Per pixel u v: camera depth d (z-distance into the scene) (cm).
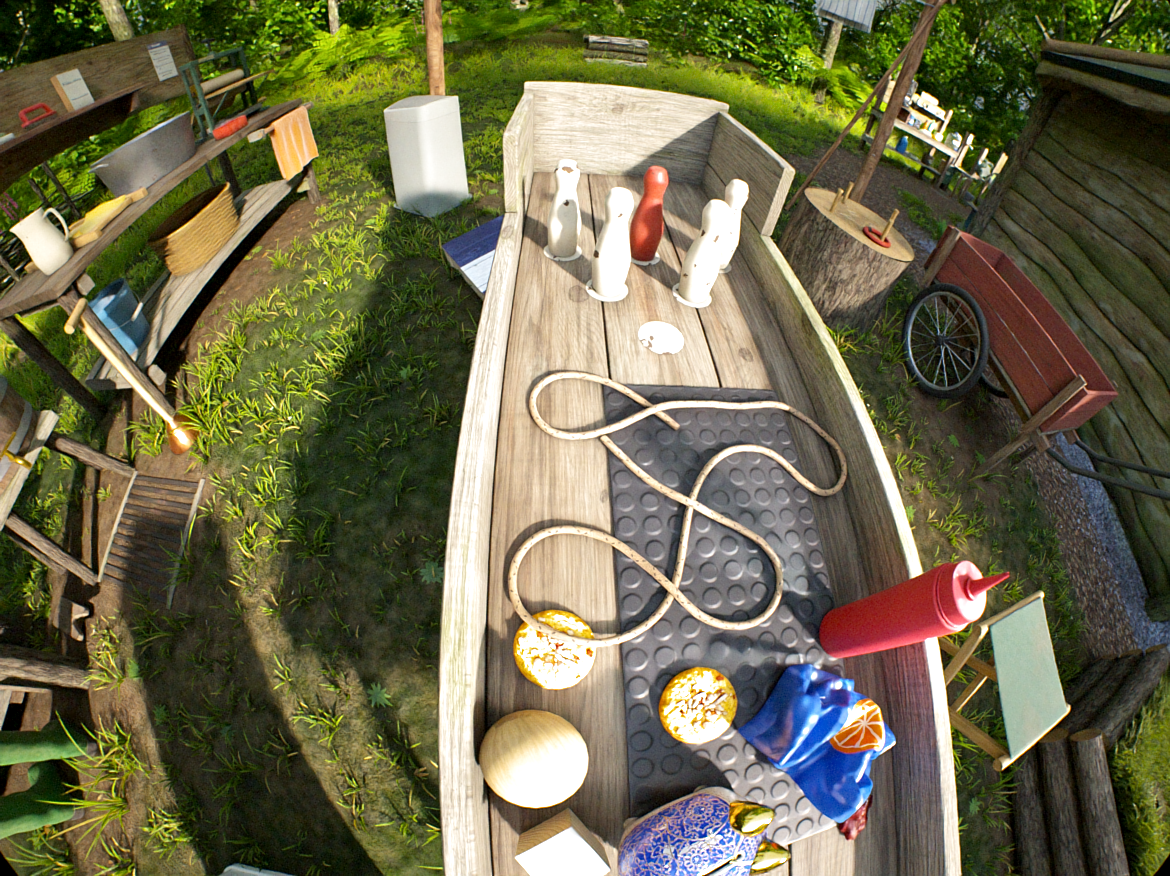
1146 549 87.9
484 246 147.5
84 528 75.1
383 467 106.6
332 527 95.1
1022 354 91.1
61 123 45.6
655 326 54.4
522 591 34.5
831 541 38.8
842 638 29.1
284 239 175.0
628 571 36.0
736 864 15.4
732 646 32.3
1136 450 101.0
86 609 57.0
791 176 51.2
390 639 81.7
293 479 101.2
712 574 36.2
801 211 141.3
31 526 46.7
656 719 28.5
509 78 415.1
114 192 73.9
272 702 66.5
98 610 62.7
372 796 59.0
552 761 20.8
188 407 110.5
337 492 100.8
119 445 96.5
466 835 17.7
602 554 37.0
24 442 44.7
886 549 34.1
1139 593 83.1
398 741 68.2
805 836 21.1
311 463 104.7
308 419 112.9
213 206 120.0
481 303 146.0
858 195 215.6
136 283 153.8
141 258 178.4
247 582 82.3
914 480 117.1
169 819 37.7
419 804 60.1
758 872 15.1
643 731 27.9
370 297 146.1
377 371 125.1
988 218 200.7
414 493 103.4
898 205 303.8
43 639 49.1
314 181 188.8
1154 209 69.4
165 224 114.5
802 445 45.5
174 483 92.8
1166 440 81.5
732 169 68.1
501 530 37.5
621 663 31.5
